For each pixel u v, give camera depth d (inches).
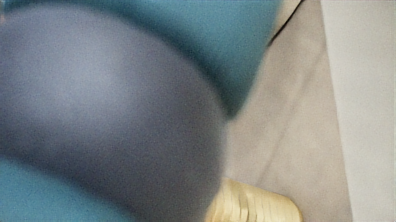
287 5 5.99
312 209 4.83
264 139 5.86
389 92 2.39
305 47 5.70
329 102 5.08
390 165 2.54
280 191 5.32
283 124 5.63
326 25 2.73
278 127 5.69
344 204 4.50
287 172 5.32
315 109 5.23
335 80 2.80
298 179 5.13
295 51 5.85
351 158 2.87
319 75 5.34
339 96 2.81
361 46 2.49
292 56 5.87
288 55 5.95
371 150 2.66
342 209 4.50
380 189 2.68
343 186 4.57
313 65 5.48
